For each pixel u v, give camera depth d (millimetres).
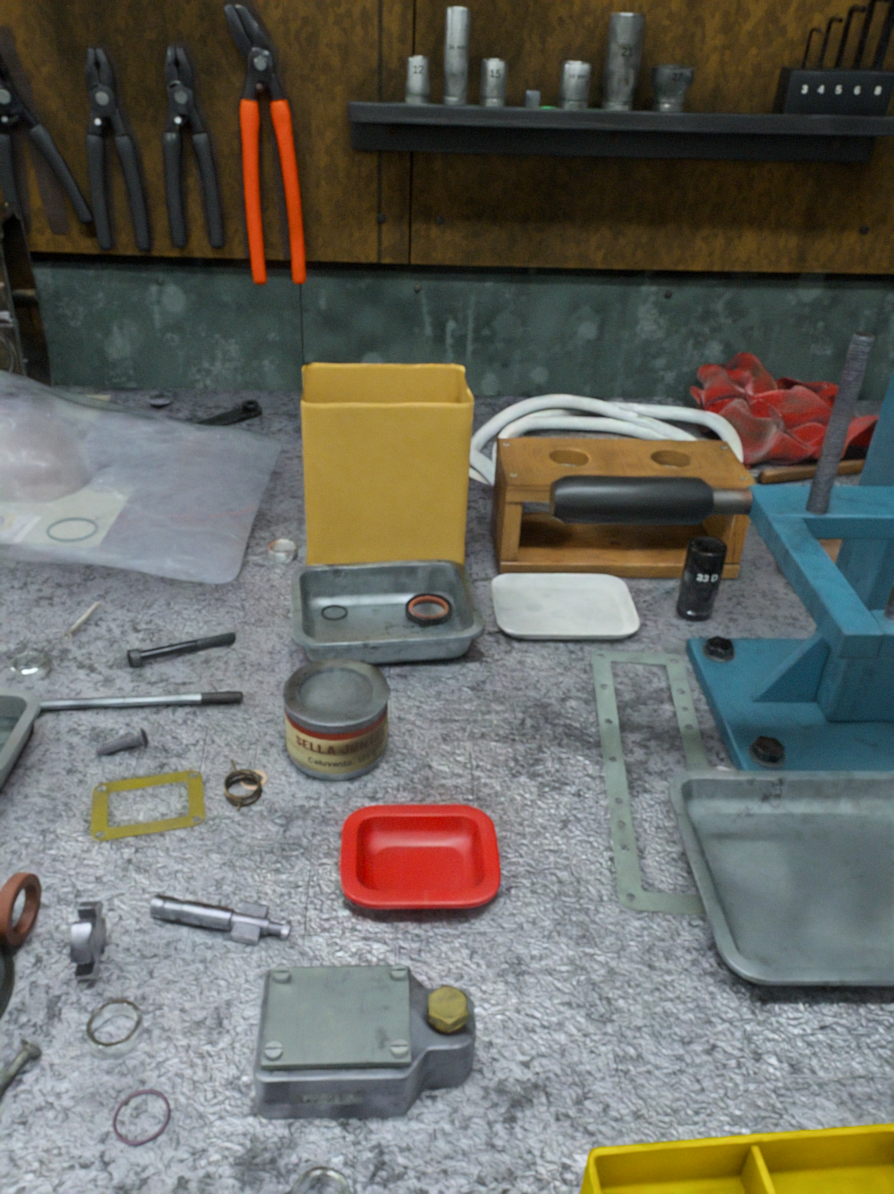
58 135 990
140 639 745
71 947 486
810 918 552
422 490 792
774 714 681
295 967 475
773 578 851
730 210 1054
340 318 1115
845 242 1078
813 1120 460
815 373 1175
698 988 514
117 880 558
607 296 1115
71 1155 435
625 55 918
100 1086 461
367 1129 448
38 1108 452
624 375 1165
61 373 1136
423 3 943
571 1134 450
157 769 631
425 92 933
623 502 511
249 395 1142
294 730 618
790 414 1079
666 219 1056
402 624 772
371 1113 451
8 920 503
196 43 953
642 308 1124
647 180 1034
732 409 1080
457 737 667
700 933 543
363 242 1055
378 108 910
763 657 735
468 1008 465
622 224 1057
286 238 1049
